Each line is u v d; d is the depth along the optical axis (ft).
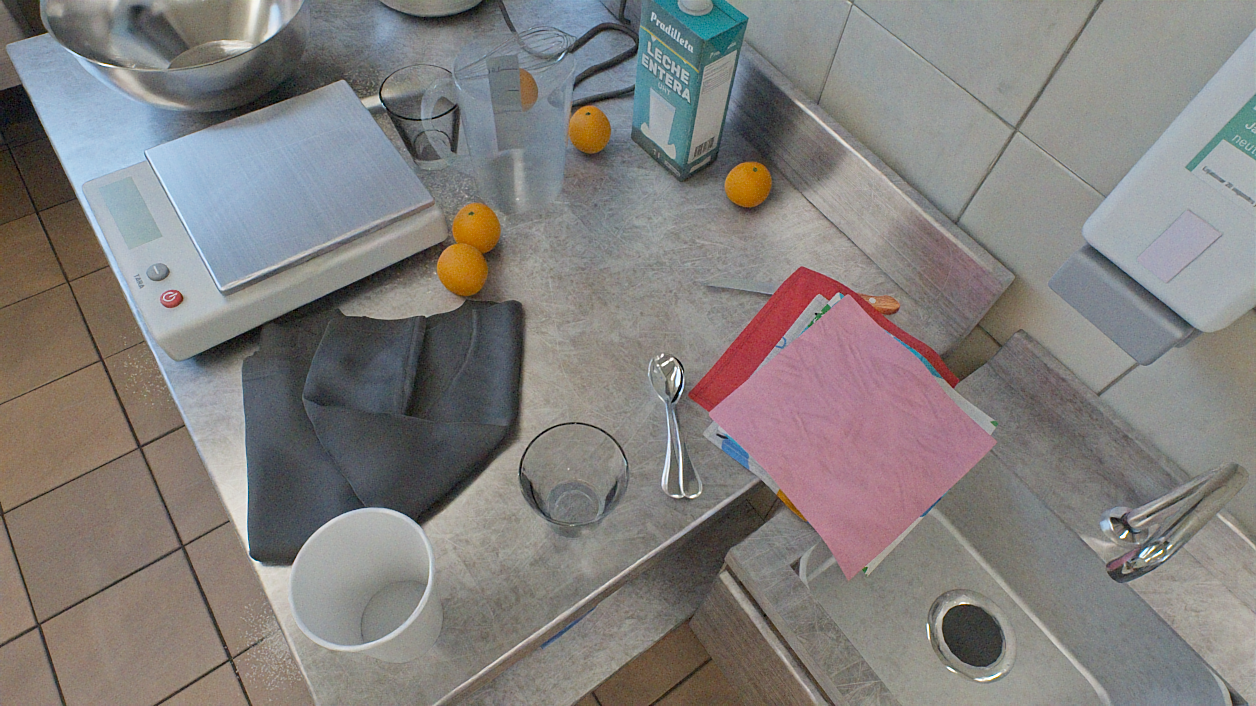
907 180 2.554
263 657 4.604
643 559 2.095
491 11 3.296
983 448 2.416
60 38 2.555
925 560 2.664
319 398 2.204
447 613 1.985
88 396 5.415
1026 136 2.132
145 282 2.254
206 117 2.852
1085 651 2.475
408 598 1.967
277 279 2.291
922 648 2.507
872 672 2.042
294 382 2.247
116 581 4.786
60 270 5.949
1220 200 1.496
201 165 2.436
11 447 5.183
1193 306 1.638
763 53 2.842
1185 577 2.241
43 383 5.444
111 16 2.858
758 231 2.744
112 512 5.000
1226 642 2.151
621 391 2.363
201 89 2.565
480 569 2.049
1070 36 1.897
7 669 4.492
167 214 2.390
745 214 2.783
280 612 1.960
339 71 3.033
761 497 4.821
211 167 2.434
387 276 2.531
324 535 1.639
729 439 2.295
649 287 2.580
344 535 1.694
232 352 2.343
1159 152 1.549
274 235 2.310
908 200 2.428
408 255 2.522
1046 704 2.444
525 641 1.963
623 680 4.668
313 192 2.409
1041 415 2.496
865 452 2.334
